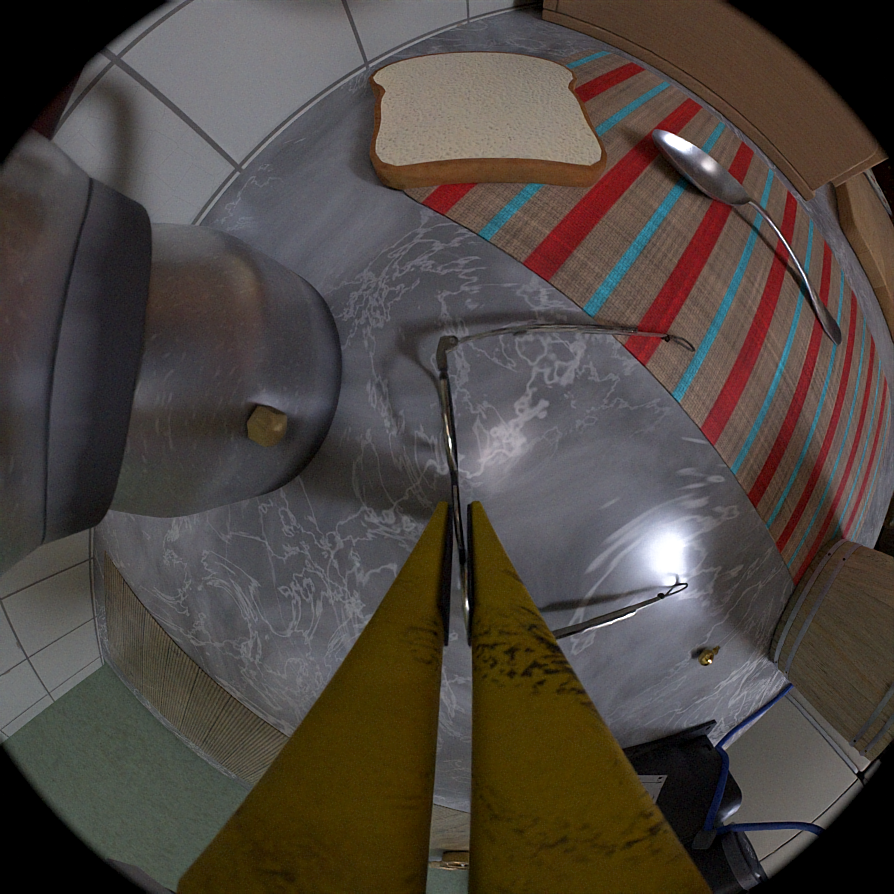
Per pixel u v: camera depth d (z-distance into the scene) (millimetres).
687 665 116
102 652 171
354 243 105
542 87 73
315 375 89
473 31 75
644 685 119
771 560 106
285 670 132
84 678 133
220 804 142
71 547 116
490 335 95
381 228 103
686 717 122
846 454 92
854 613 50
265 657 132
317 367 90
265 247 107
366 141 97
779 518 102
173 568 131
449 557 79
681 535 109
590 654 118
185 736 170
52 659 83
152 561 133
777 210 78
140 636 146
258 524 121
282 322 70
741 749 315
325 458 115
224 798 154
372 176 100
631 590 113
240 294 56
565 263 99
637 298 98
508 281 103
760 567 107
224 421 59
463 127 81
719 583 110
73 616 122
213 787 158
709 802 59
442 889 139
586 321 103
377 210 102
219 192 101
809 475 97
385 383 110
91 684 137
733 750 335
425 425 111
